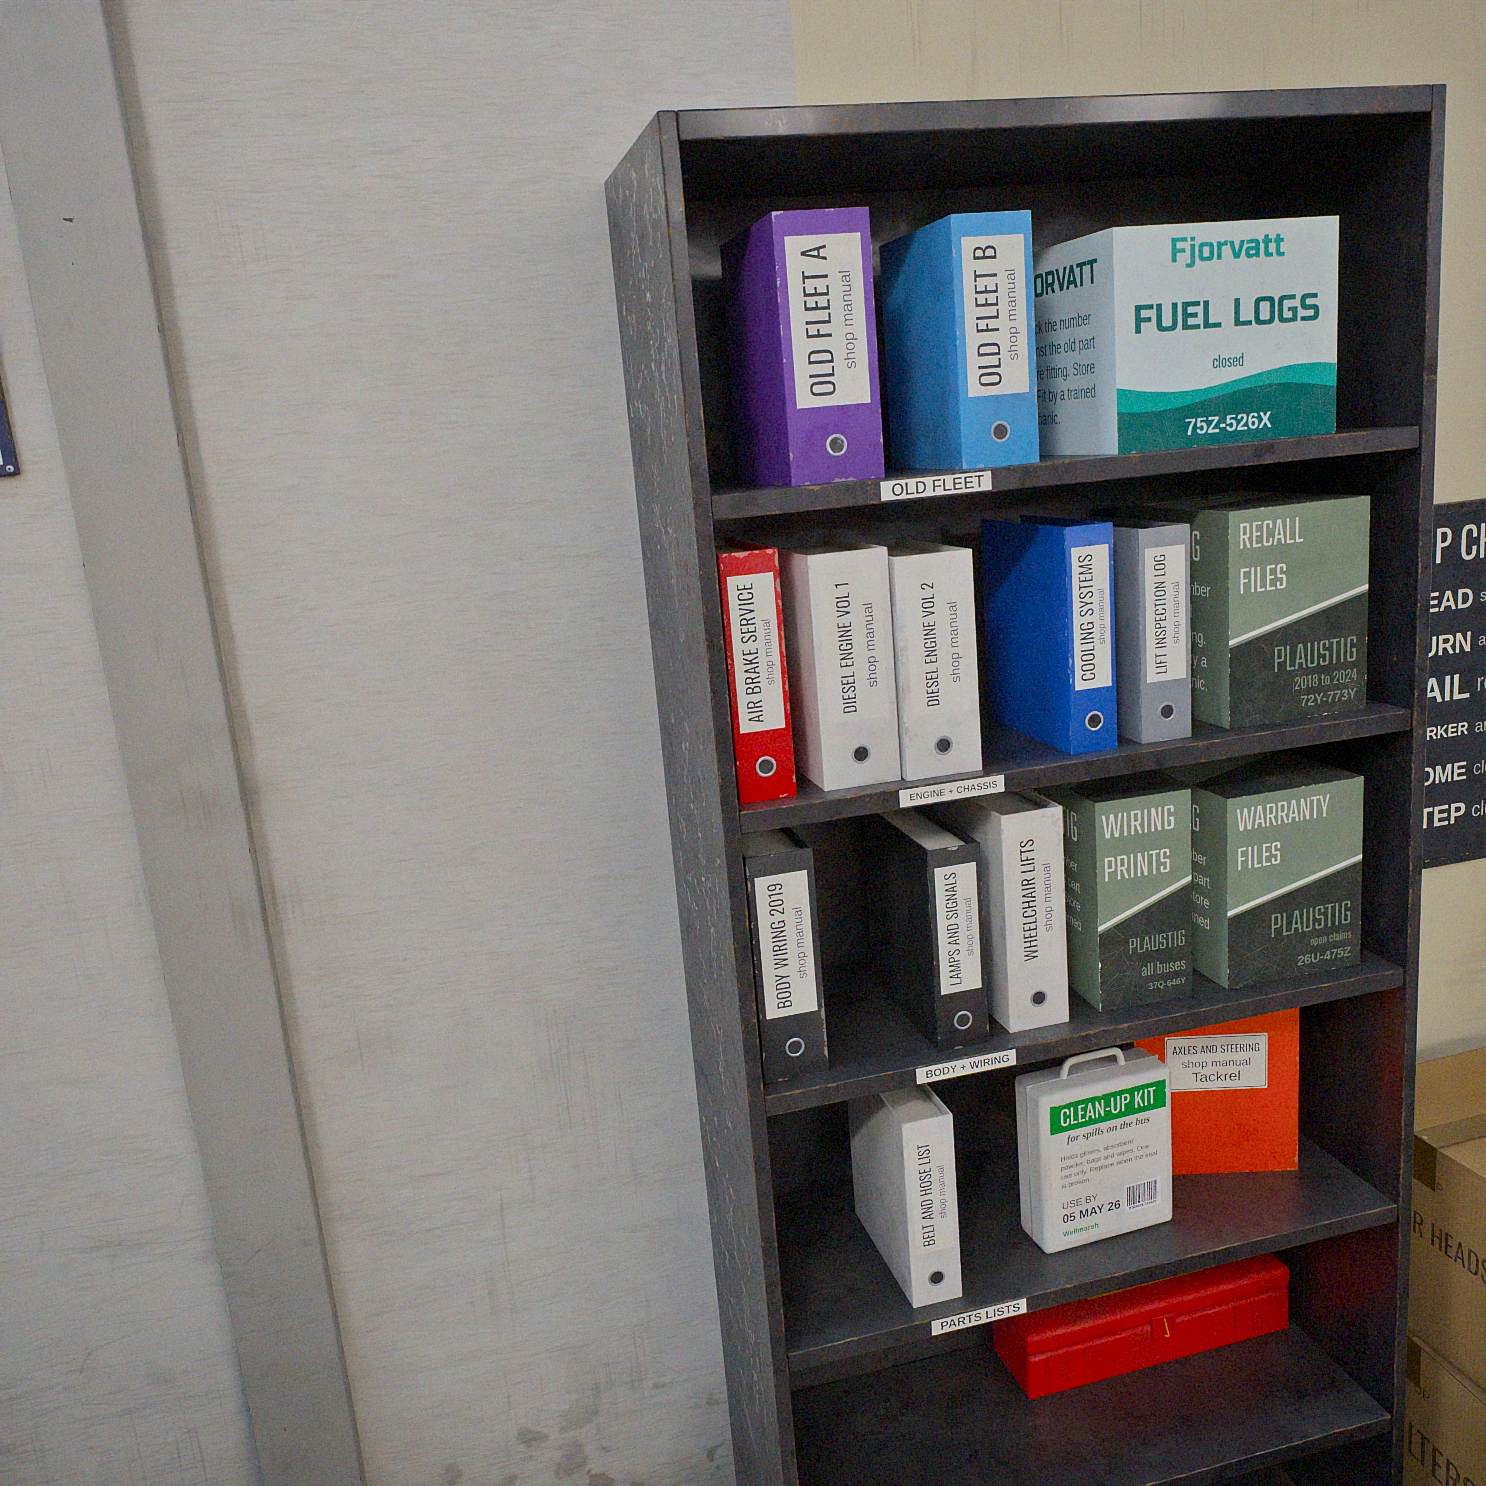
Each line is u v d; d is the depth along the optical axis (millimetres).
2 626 1603
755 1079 1561
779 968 1578
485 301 1661
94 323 1522
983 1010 1648
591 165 1660
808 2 1683
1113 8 1779
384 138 1597
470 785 1778
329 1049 1803
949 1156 1684
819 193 1708
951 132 1405
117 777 1668
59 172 1484
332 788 1735
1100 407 1573
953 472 1476
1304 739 1655
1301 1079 2022
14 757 1635
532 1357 1970
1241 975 1747
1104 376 1555
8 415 1556
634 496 1754
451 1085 1855
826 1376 2082
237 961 1705
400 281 1633
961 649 1544
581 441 1724
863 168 1564
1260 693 1667
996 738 1725
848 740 1543
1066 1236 1797
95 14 1463
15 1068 1709
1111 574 1576
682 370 1378
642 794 1838
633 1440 2040
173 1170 1785
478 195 1635
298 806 1729
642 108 1661
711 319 1717
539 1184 1917
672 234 1349
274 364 1618
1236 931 1731
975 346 1486
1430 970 2231
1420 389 1599
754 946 1565
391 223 1618
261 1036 1732
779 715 1515
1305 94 1483
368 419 1656
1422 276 1572
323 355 1629
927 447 1604
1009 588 1718
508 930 1831
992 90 1762
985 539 1770
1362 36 1872
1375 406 1676
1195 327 1548
